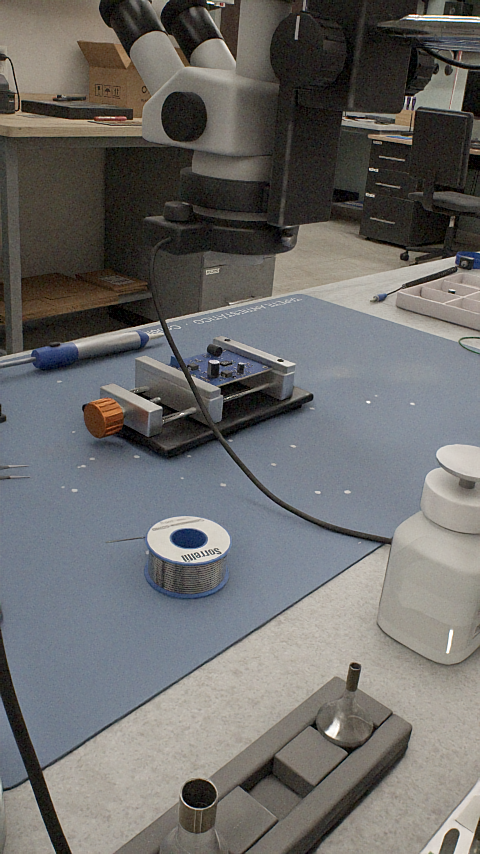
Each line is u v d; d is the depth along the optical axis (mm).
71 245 3267
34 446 579
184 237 551
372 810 314
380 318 968
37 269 3183
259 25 532
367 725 329
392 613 408
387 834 304
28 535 472
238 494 539
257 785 315
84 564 450
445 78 5682
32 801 305
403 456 615
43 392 671
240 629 409
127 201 3188
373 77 488
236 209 565
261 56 540
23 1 2739
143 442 583
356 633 417
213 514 512
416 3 495
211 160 567
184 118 535
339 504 538
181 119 537
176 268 3089
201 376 632
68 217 3207
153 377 635
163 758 330
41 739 331
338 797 301
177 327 867
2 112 2549
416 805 318
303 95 504
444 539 383
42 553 456
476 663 402
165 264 3127
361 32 465
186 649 391
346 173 6482
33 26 2801
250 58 542
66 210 3188
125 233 3248
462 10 5250
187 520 458
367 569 472
